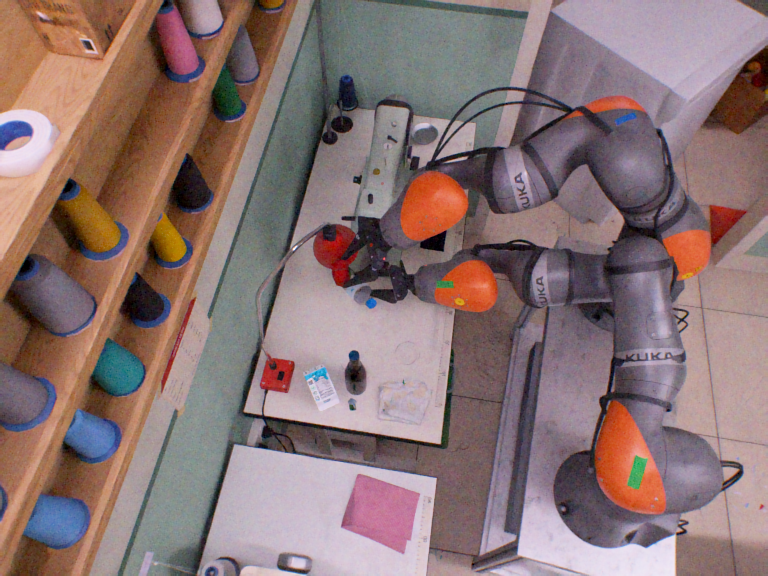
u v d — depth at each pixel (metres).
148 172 0.784
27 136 0.574
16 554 0.710
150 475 1.086
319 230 1.308
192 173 0.912
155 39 0.855
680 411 2.388
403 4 1.804
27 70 0.608
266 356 1.539
